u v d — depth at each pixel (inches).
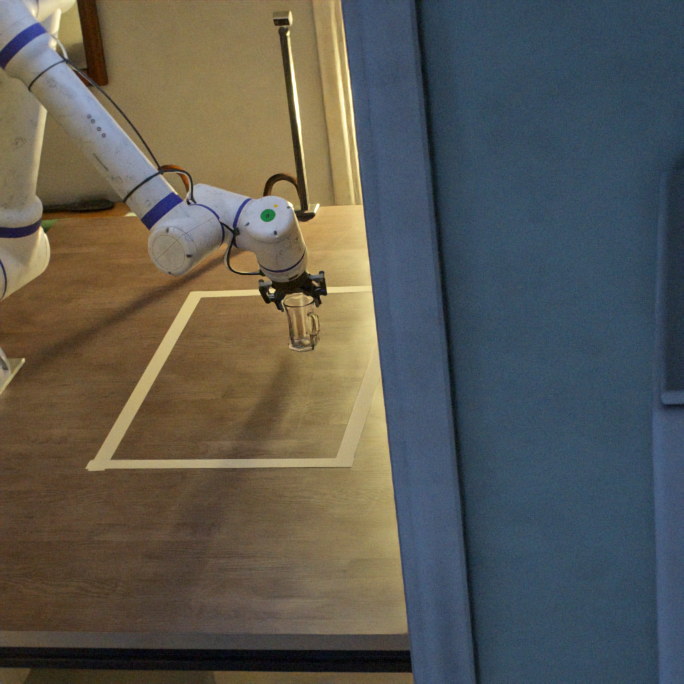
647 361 73.97
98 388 138.34
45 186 194.27
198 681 132.04
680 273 58.83
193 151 189.15
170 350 143.66
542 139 70.68
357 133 71.65
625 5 67.71
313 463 122.62
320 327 144.61
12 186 138.55
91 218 176.71
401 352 75.19
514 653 81.56
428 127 71.32
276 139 186.77
